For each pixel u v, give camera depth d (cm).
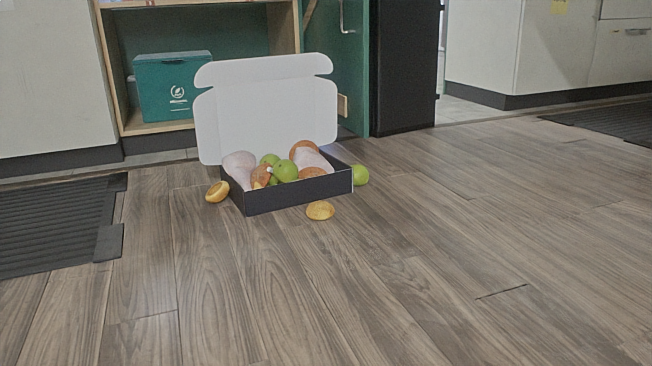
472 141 172.6
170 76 170.7
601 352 67.5
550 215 111.5
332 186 126.0
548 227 105.7
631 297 79.6
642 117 196.0
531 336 71.6
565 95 226.6
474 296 82.2
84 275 94.2
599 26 210.2
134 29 194.8
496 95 219.5
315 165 127.3
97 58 143.9
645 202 116.2
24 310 82.6
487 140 173.0
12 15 132.0
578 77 216.4
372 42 167.2
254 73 127.3
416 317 77.4
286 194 120.0
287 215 117.3
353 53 136.0
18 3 131.5
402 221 111.7
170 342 73.6
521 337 71.5
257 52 216.2
